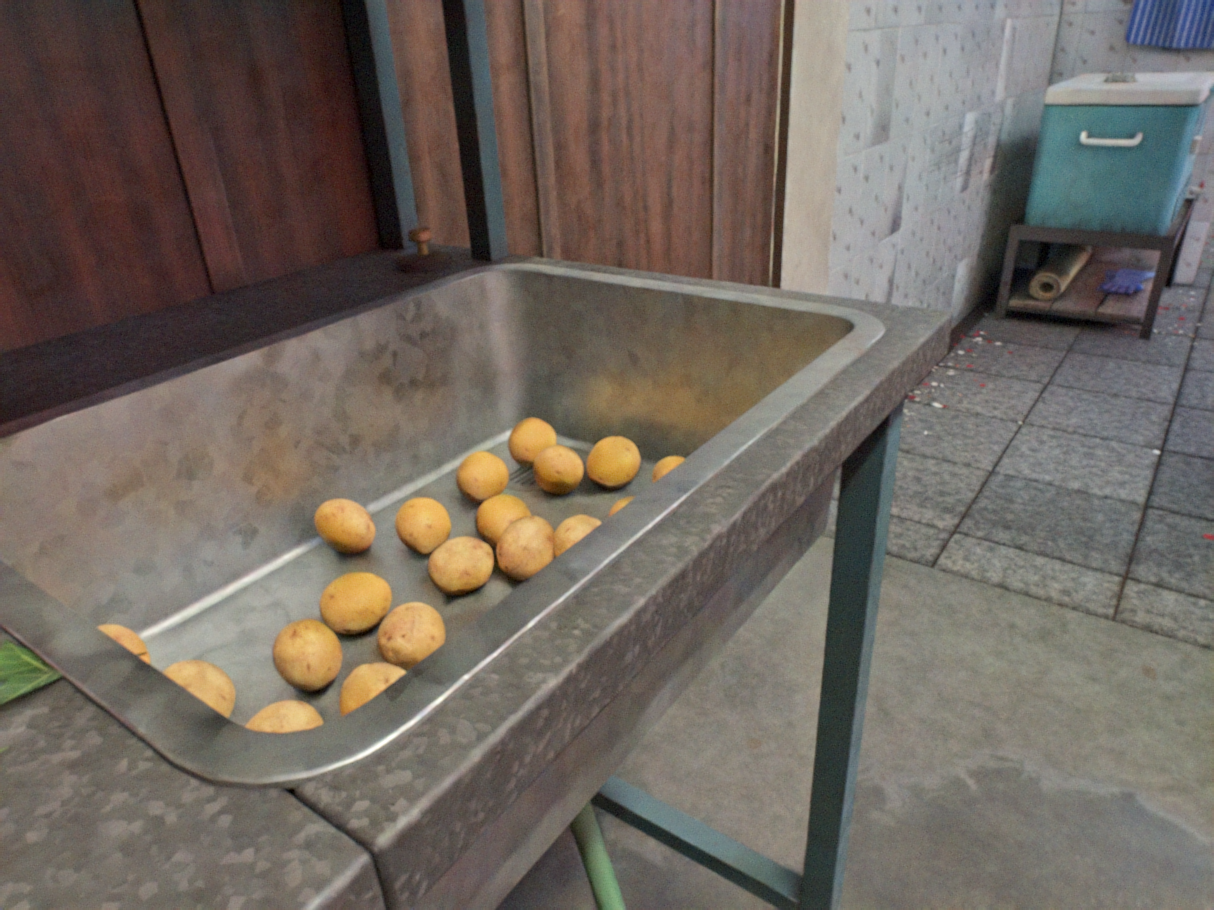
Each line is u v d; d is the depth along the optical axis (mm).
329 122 726
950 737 1202
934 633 1406
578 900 1004
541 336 697
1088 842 1041
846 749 691
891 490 600
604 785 941
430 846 218
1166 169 2411
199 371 504
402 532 556
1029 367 2429
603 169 1053
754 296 584
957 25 2062
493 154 694
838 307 552
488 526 556
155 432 490
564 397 705
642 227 1153
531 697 245
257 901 190
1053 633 1392
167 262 642
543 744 252
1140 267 3043
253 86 664
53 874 199
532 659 260
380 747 228
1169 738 1182
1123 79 2481
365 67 719
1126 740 1182
